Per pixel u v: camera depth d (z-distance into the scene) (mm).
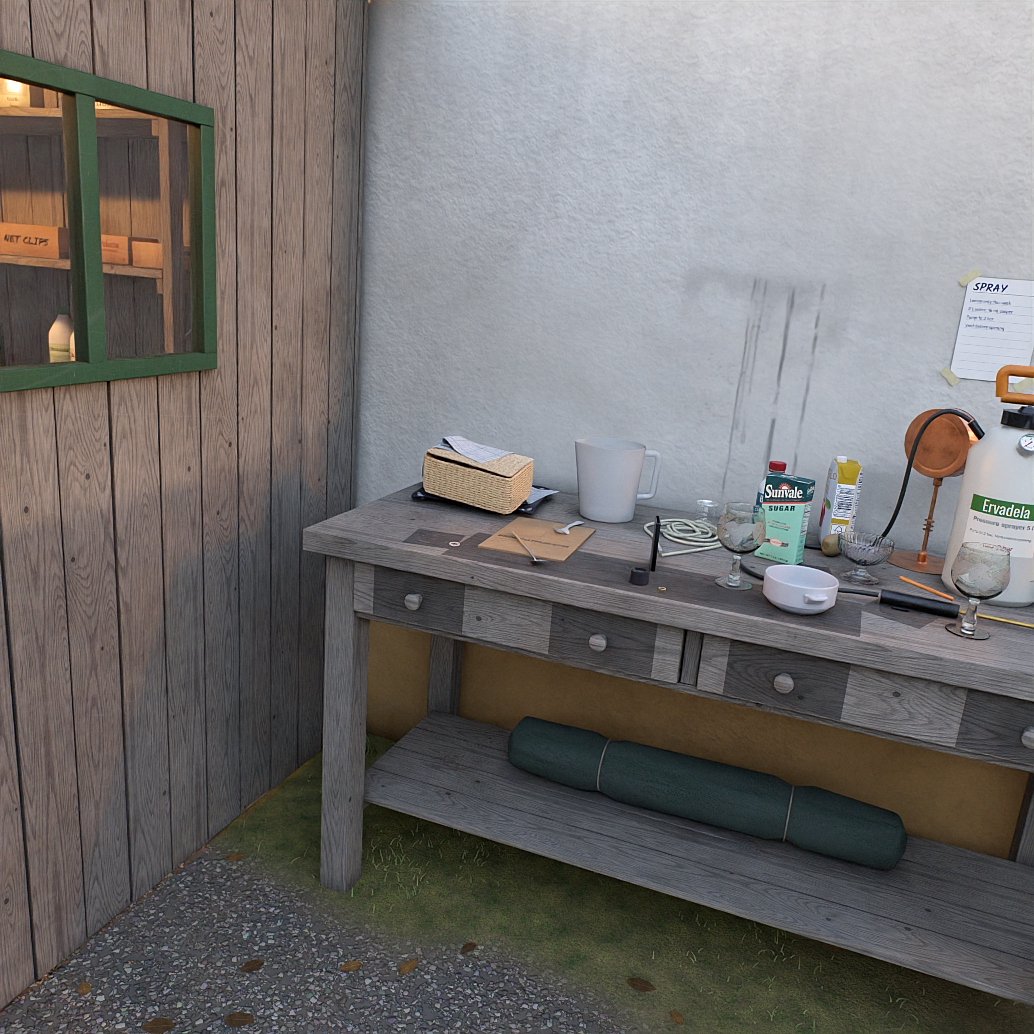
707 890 1828
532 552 1778
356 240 2335
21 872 1650
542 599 1669
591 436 2285
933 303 1941
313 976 1815
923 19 1833
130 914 1942
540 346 2281
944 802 2171
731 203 2042
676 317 2143
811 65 1923
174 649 1937
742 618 1538
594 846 1940
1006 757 1457
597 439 2122
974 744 1470
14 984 1679
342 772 1977
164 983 1769
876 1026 1803
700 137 2035
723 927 2046
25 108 2176
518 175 2203
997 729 1452
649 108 2060
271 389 2107
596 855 1910
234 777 2225
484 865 2192
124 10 1544
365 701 1987
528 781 2166
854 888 1870
